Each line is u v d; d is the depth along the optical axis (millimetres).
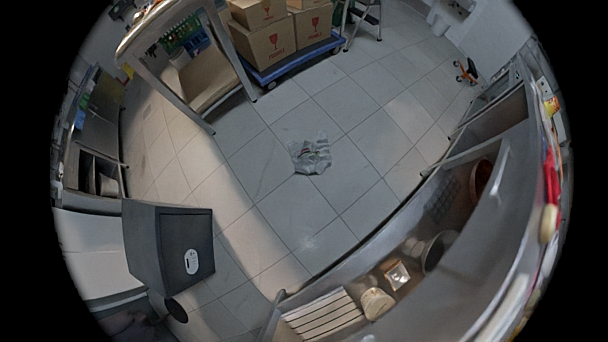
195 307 825
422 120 1079
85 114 365
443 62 1224
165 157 1043
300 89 1119
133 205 481
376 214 966
